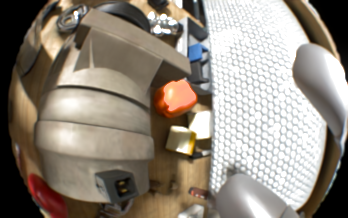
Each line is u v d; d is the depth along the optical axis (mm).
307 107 106
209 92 384
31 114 97
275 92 148
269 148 151
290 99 124
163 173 297
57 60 67
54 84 59
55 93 58
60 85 58
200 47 349
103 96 75
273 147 145
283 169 118
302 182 91
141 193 85
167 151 311
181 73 121
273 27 134
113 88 78
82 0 139
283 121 135
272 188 128
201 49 352
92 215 149
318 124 94
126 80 88
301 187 89
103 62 74
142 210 238
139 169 92
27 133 84
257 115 157
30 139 89
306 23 107
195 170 388
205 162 430
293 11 147
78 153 54
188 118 331
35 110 105
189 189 359
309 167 92
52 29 106
